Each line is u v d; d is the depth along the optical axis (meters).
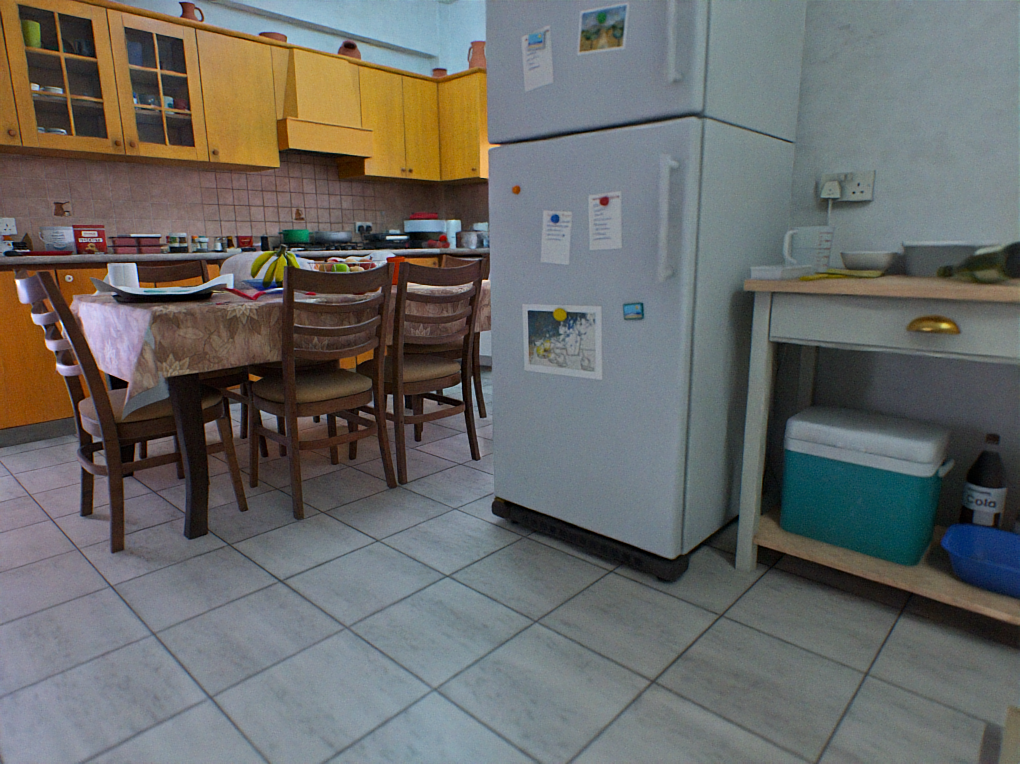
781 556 1.972
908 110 1.812
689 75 1.496
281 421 2.940
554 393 1.944
